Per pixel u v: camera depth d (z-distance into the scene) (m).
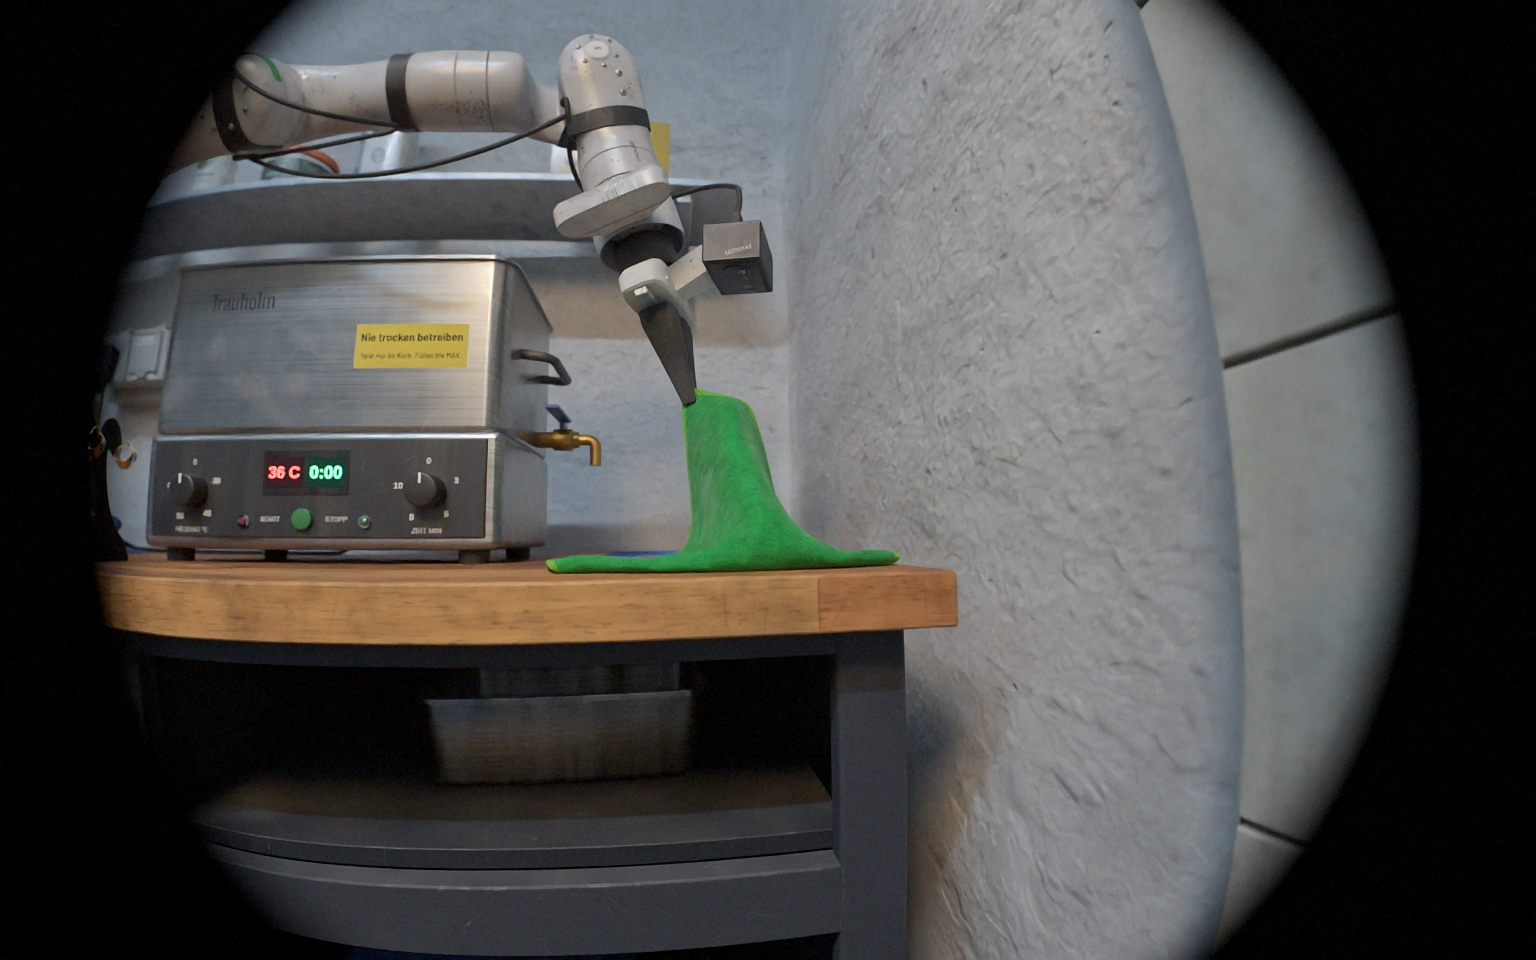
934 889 0.439
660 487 0.935
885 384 0.563
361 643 0.256
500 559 0.597
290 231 0.816
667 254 0.459
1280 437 0.153
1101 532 0.275
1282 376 0.152
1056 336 0.310
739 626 0.283
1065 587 0.302
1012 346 0.355
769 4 0.935
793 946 0.579
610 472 0.930
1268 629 0.156
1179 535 0.228
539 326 0.622
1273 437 0.156
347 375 0.470
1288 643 0.148
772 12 0.940
